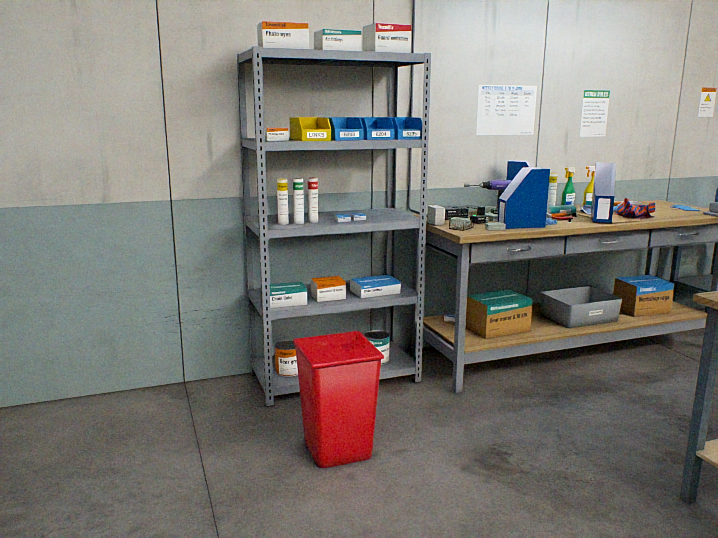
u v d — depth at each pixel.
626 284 4.007
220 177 3.363
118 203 3.215
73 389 3.360
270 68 3.319
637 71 4.145
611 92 4.113
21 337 3.206
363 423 2.710
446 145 3.787
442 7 3.570
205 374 3.599
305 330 3.753
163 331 3.455
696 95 4.368
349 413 2.668
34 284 3.168
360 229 3.215
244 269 3.532
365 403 2.682
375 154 3.641
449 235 3.246
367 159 3.631
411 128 3.363
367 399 2.679
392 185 3.701
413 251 3.800
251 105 3.330
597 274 4.442
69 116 3.042
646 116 4.260
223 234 3.443
